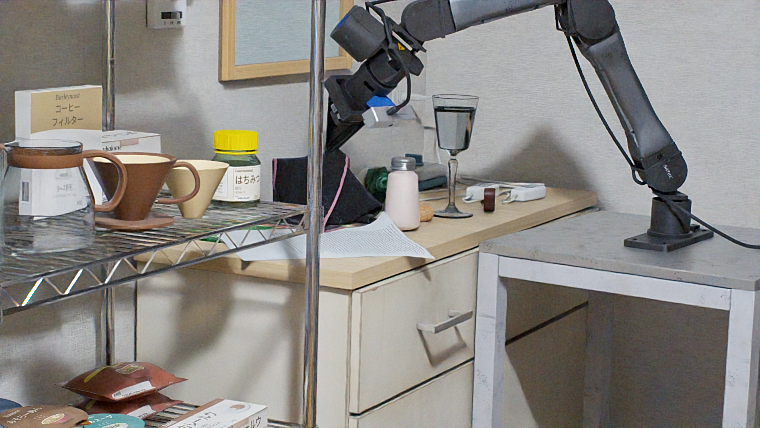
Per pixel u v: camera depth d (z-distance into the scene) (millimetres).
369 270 2208
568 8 2407
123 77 2289
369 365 2216
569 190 2988
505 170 3093
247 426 2063
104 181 1830
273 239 1989
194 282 2296
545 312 2785
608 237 2549
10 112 2084
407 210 2477
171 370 2335
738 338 2261
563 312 2863
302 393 2235
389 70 2408
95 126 1989
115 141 2053
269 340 2249
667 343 2985
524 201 2831
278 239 1998
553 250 2422
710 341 2946
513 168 3085
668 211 2494
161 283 2324
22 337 2150
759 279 2251
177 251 2293
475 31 3085
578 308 2933
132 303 2362
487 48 3078
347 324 2187
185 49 2417
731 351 2269
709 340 2947
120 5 2266
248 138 2028
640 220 2725
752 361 2263
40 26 2120
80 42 2196
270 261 2226
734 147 2880
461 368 2491
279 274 2218
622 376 3035
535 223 2728
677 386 2987
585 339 2977
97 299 2287
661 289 2320
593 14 2415
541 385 2801
